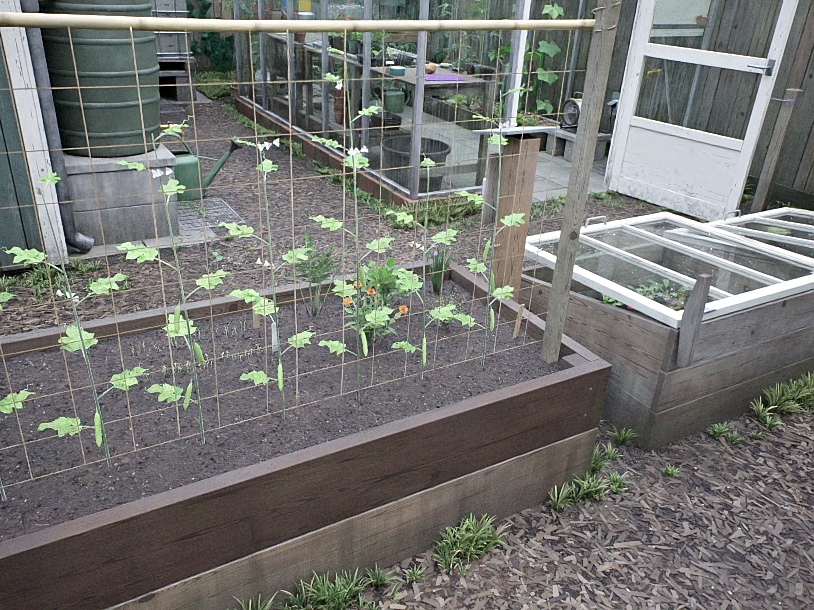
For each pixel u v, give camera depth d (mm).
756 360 2547
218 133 6123
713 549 2039
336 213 4454
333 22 1406
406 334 2242
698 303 2129
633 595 1872
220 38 8256
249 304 2327
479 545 1945
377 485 1752
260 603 1712
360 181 4896
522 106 7047
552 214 4665
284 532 1655
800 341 2659
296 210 4450
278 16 6283
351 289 1818
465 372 2068
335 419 1830
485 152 4661
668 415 2395
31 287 3288
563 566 1943
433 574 1894
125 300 3226
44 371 1943
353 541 1792
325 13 4981
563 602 1839
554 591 1868
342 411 1859
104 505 1505
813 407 2743
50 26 1168
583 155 1849
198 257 3704
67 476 1580
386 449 1715
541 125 6347
